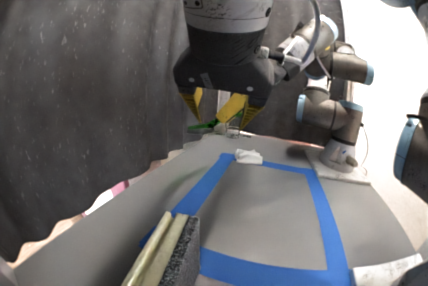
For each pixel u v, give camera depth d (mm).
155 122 351
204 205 242
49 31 70
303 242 165
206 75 132
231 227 199
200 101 207
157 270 61
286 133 651
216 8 61
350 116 314
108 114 219
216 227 198
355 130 315
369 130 866
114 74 208
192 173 338
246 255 154
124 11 169
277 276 121
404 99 413
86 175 185
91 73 163
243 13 64
